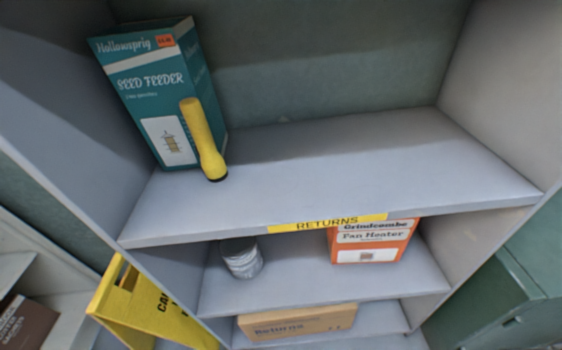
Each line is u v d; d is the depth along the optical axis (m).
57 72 0.322
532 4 0.366
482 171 0.428
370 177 0.445
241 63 0.528
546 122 0.366
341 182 0.442
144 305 0.731
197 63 0.432
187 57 0.386
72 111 0.338
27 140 0.274
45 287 1.043
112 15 0.449
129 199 0.437
